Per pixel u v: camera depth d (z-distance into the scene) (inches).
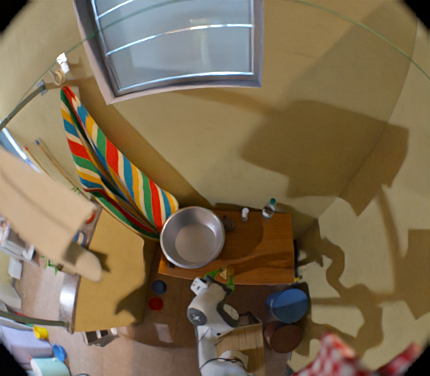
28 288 43.76
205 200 41.50
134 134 25.62
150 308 49.81
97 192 33.72
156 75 19.97
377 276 15.34
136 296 48.24
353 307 18.39
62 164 34.93
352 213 27.13
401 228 12.56
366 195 22.74
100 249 34.47
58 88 15.74
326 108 17.58
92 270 9.11
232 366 9.12
